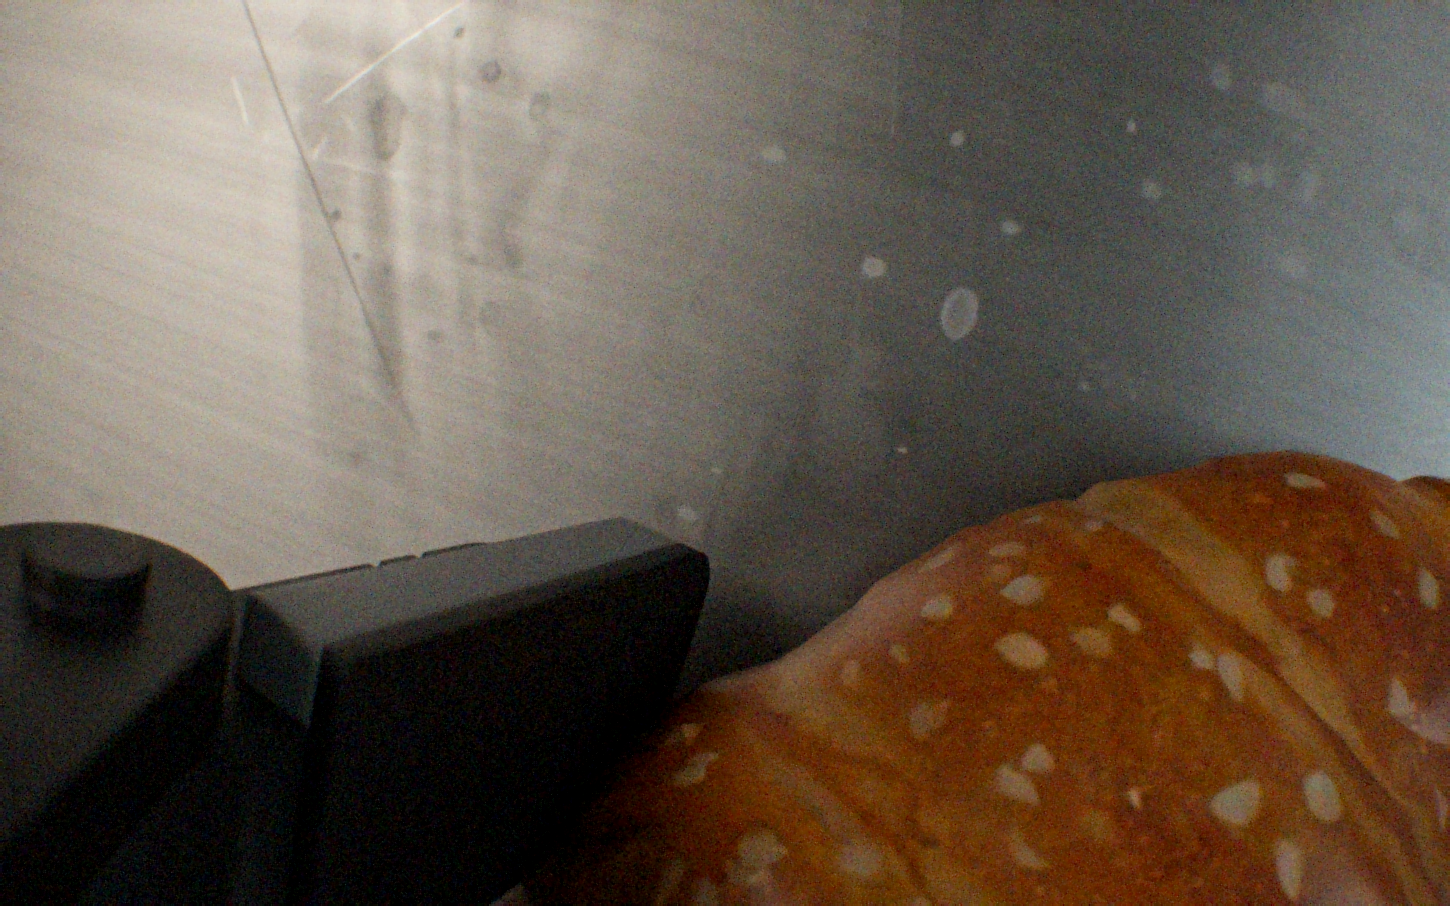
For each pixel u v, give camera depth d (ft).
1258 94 0.256
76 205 0.281
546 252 0.269
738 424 0.266
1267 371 0.256
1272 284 0.256
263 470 0.275
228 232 0.276
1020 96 0.261
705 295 0.266
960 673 0.171
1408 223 0.252
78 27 0.282
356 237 0.273
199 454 0.277
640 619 0.195
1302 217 0.255
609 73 0.269
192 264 0.277
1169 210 0.258
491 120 0.271
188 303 0.277
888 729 0.169
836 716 0.177
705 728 0.185
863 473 0.263
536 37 0.270
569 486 0.269
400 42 0.273
